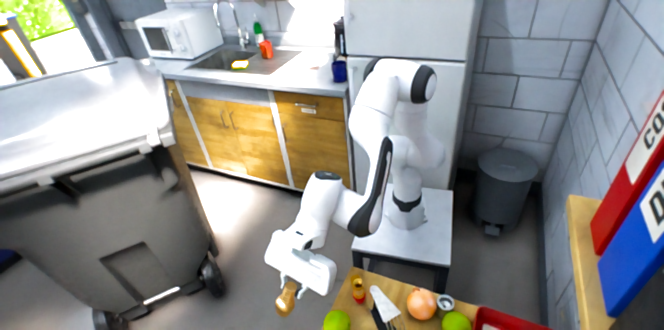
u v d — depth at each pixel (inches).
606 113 49.75
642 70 40.70
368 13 54.19
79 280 55.23
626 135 41.57
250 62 85.16
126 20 123.96
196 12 91.38
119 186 49.58
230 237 86.69
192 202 62.26
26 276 83.50
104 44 128.60
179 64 90.85
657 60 37.46
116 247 55.01
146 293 68.40
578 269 16.33
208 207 97.03
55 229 48.65
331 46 86.93
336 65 66.62
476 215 80.22
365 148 32.72
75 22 122.39
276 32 92.25
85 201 48.45
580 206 19.33
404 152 45.20
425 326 33.80
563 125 74.48
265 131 84.44
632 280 12.80
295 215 90.61
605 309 14.53
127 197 51.12
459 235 79.30
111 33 127.23
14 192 43.50
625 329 12.60
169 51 93.56
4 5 271.98
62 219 48.32
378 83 32.43
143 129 46.65
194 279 67.47
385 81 32.43
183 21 86.64
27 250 48.90
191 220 61.47
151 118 47.65
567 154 66.40
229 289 74.21
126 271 61.99
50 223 47.84
